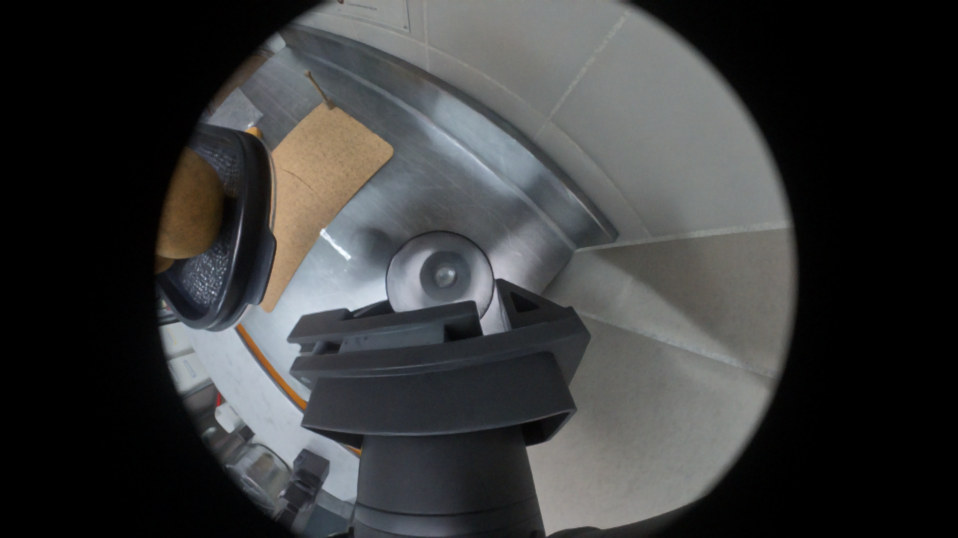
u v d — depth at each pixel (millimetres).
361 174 296
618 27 56
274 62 224
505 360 53
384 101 295
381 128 298
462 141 312
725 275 101
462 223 327
